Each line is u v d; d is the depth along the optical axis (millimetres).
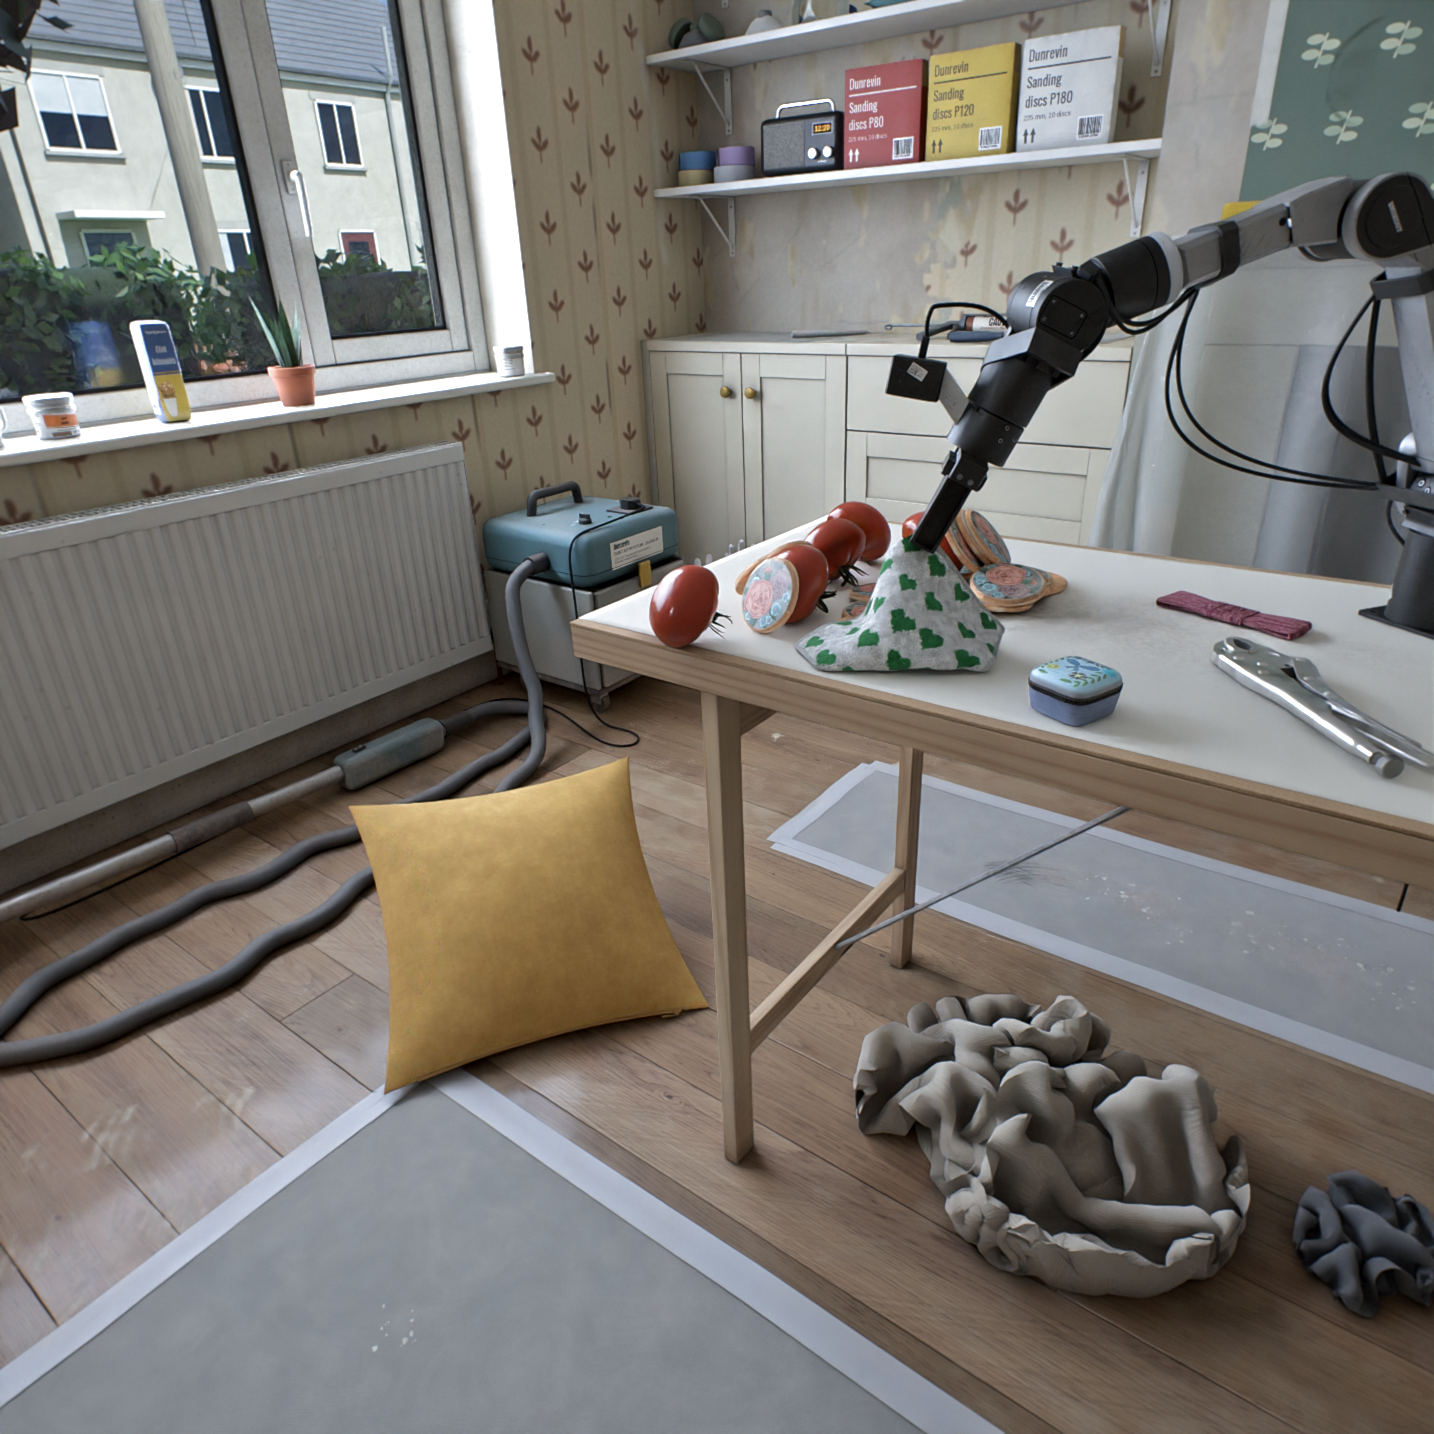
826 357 2641
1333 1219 1117
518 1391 1019
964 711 797
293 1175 1276
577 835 1615
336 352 2421
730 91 2883
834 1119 1331
